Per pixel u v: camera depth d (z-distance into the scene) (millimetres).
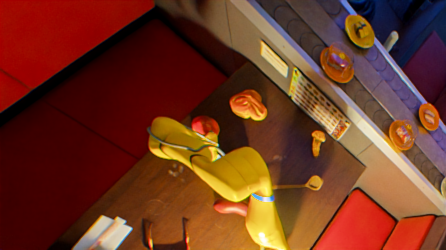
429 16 1569
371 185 1505
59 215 865
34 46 697
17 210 807
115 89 944
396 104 1044
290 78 970
